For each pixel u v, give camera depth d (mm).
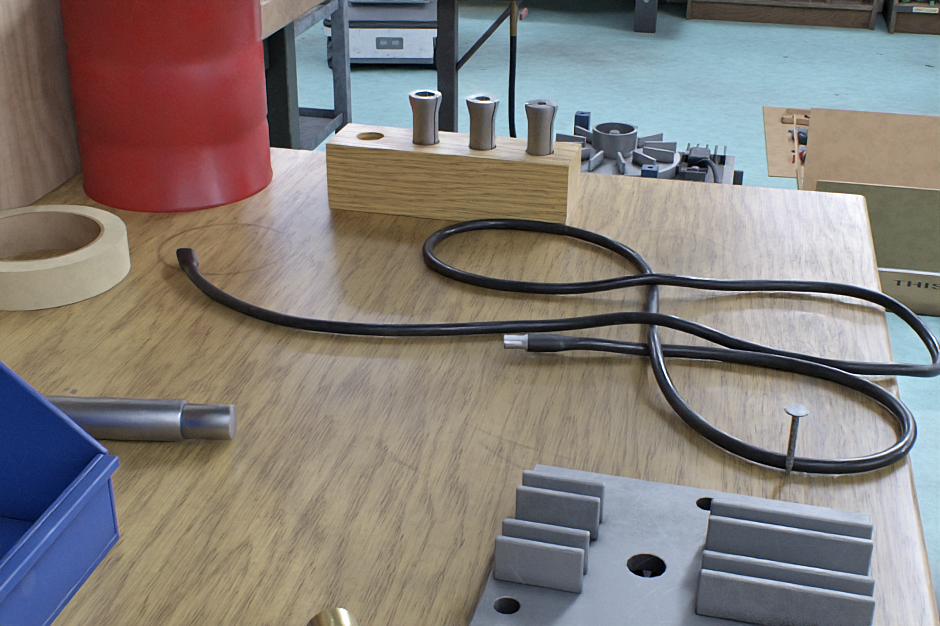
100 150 815
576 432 576
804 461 542
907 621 458
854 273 741
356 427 578
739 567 434
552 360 639
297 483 536
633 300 705
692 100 4344
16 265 682
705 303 702
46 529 434
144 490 530
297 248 768
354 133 830
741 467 550
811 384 619
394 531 505
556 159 785
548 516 473
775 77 4626
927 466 2249
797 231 800
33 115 820
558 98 4352
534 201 791
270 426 578
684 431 577
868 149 3157
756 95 4408
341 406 595
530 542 441
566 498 468
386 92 4402
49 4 825
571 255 762
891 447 553
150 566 483
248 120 830
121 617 456
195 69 788
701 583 428
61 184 867
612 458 556
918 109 4269
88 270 695
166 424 554
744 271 742
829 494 532
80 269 691
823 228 805
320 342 655
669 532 478
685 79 4590
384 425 580
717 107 4270
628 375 625
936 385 2519
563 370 629
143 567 483
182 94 791
